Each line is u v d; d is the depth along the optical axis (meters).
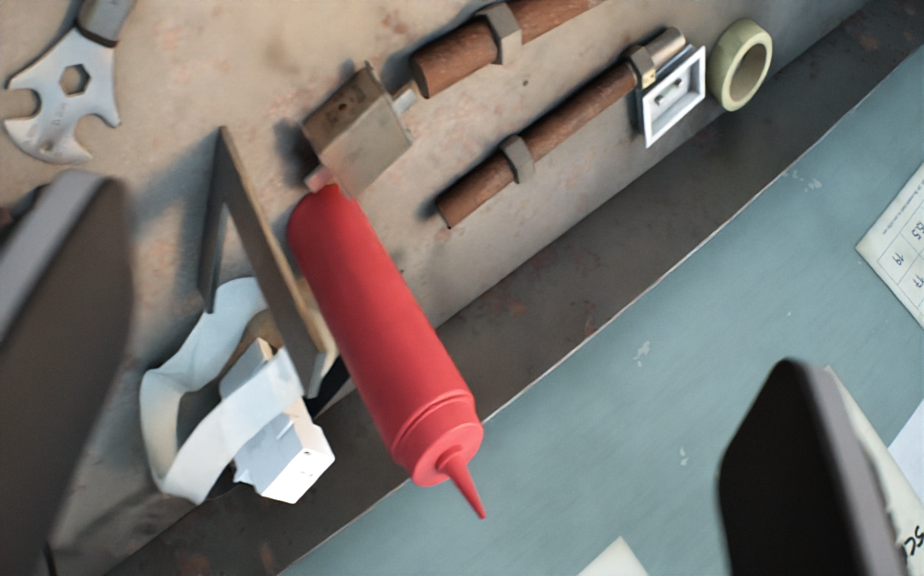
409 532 0.557
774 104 0.671
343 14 0.364
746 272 0.622
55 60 0.269
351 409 0.581
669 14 0.527
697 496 0.532
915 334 0.557
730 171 0.638
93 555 0.511
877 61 0.684
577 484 0.555
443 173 0.493
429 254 0.539
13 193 0.298
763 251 0.629
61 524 0.464
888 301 0.579
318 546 0.528
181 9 0.304
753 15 0.599
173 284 0.405
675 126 0.637
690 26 0.553
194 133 0.353
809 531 0.063
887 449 0.512
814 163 0.669
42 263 0.054
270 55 0.353
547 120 0.505
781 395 0.075
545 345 0.582
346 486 0.549
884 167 0.653
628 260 0.609
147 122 0.330
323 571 0.551
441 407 0.350
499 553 0.538
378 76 0.406
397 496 0.574
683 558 0.510
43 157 0.297
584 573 0.518
